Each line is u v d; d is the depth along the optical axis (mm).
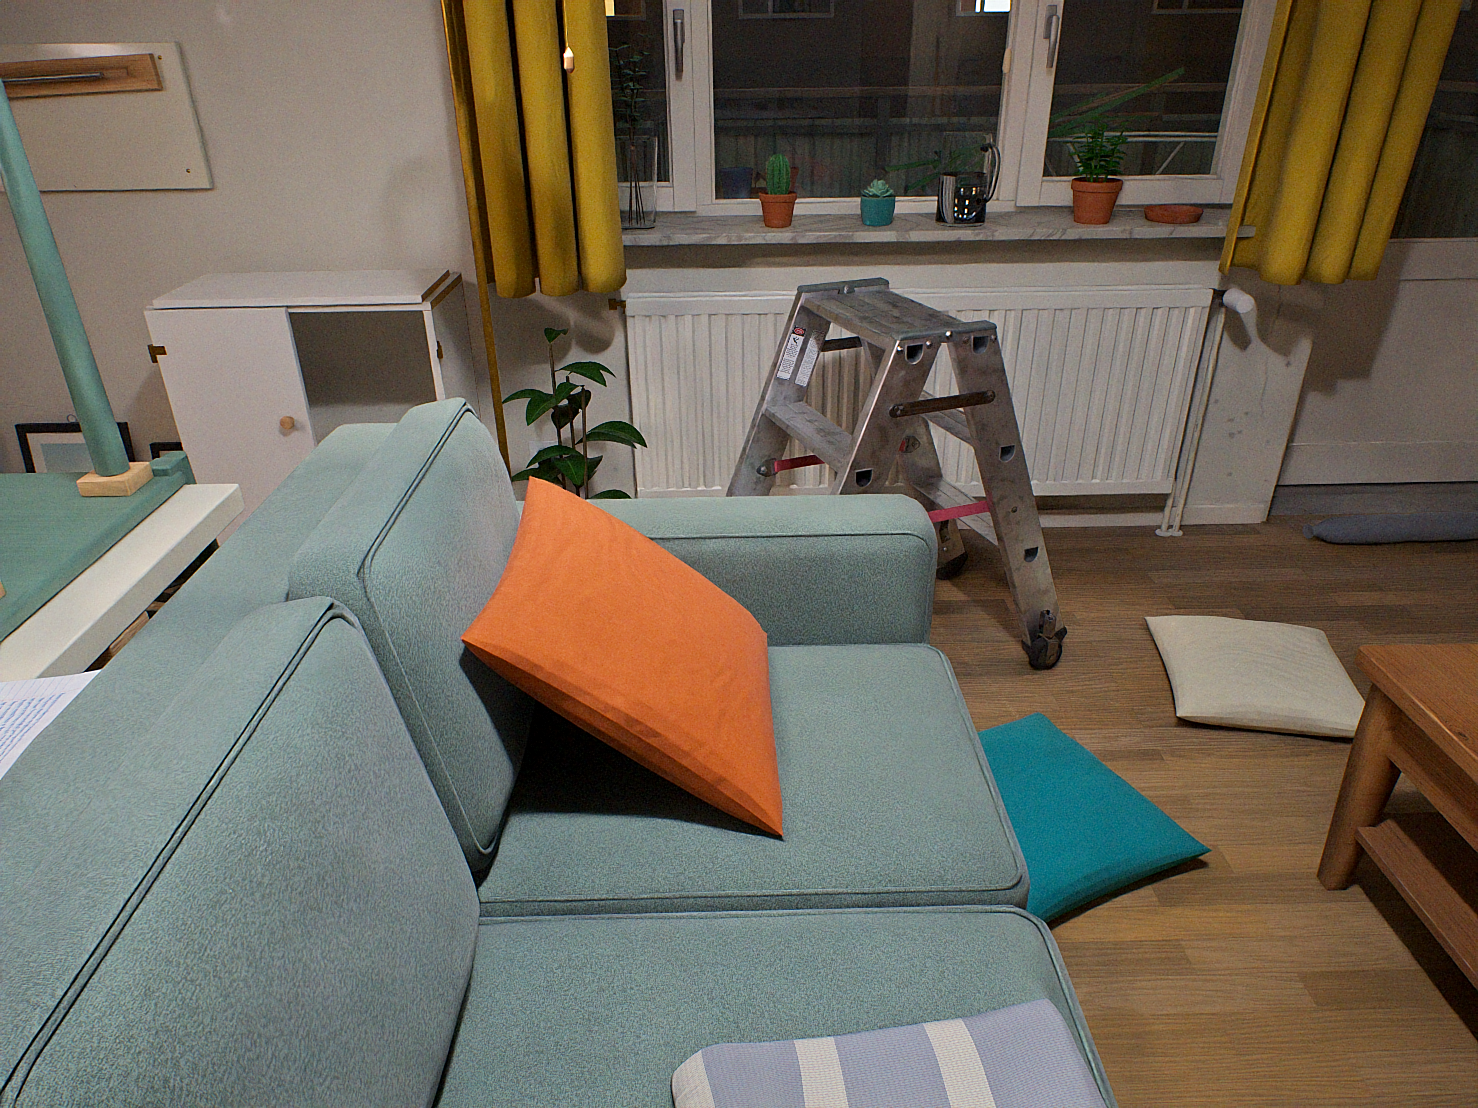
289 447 2241
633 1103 835
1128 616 2371
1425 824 1546
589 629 1066
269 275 2294
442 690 982
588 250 2191
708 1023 902
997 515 1988
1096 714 2033
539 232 2147
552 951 977
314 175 2340
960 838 1123
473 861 1041
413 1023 771
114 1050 495
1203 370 2610
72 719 759
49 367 2538
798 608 1503
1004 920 1031
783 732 1293
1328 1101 1296
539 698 1048
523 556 1142
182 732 674
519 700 1184
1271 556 2633
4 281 2436
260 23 2192
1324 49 2029
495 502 1237
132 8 2174
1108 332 2447
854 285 2083
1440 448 2973
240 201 2363
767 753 1148
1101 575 2551
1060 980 974
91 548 1031
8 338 2501
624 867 1096
